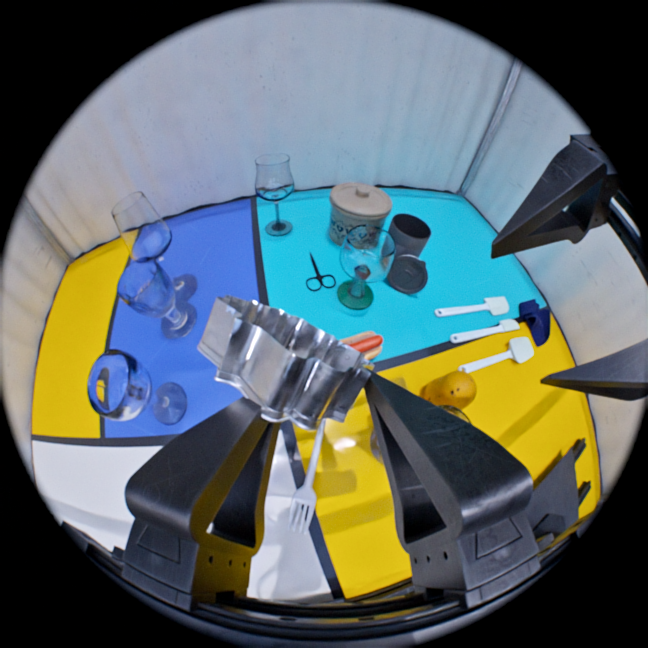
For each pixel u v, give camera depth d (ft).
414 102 1.308
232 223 1.717
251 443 0.194
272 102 1.177
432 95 1.215
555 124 0.734
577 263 1.176
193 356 1.170
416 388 1.174
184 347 1.189
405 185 2.250
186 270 1.457
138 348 1.152
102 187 1.155
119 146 0.935
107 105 0.566
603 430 0.882
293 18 0.512
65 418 0.824
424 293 1.489
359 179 2.081
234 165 1.607
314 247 1.614
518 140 1.252
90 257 1.521
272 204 1.865
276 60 0.849
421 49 0.772
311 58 0.875
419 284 1.378
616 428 0.722
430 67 0.943
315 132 1.508
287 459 0.969
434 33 0.592
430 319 1.391
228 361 0.249
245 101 1.116
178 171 1.451
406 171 2.079
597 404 1.012
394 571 0.681
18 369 0.682
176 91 0.802
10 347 0.608
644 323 0.510
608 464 0.686
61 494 0.533
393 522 0.831
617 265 0.731
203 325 1.264
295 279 1.462
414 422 0.181
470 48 0.638
